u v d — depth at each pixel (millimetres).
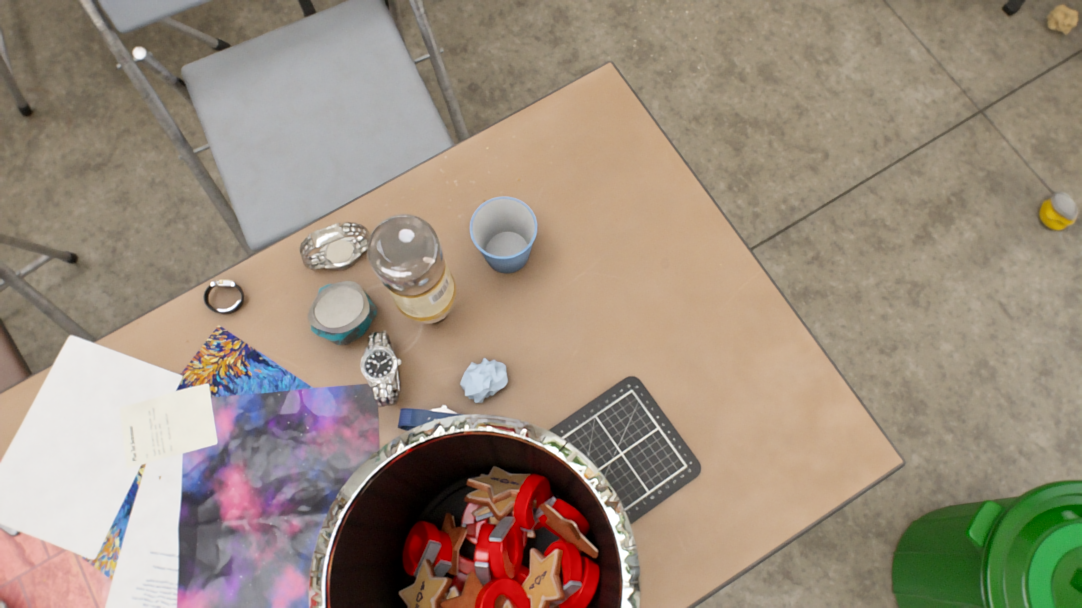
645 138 979
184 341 908
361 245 930
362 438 873
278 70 1306
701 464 863
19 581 833
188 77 1304
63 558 840
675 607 821
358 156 1259
